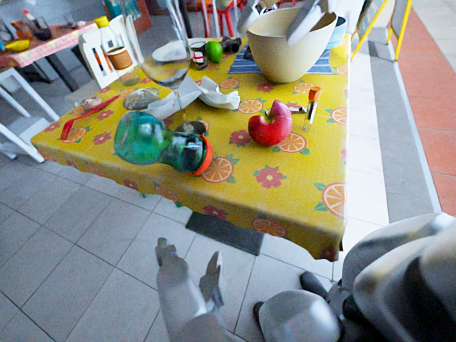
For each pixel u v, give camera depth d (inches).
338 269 32.77
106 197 50.89
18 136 59.89
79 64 128.83
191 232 41.02
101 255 40.68
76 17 121.75
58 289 37.49
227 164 12.85
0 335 33.87
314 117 14.65
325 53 21.32
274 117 11.85
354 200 40.25
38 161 63.99
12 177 62.34
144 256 39.18
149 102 19.40
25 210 52.18
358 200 40.13
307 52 14.81
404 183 41.07
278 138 11.98
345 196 10.16
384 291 6.95
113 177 15.82
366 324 7.88
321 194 10.42
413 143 47.48
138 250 40.19
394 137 49.60
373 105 58.94
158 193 14.52
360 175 43.88
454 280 3.65
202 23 155.15
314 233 9.62
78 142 17.23
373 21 67.17
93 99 20.28
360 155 47.50
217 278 8.71
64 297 36.37
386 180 42.14
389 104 58.14
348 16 89.96
